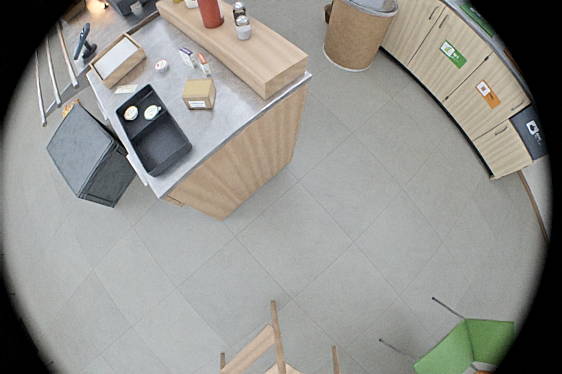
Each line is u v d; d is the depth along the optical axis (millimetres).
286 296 1449
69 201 1550
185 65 707
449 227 1509
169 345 1385
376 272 1467
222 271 1475
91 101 1702
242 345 1394
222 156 735
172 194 682
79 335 1364
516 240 1474
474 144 1508
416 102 1675
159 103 679
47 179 1585
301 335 1405
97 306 1417
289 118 875
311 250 1495
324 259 1485
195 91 614
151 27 753
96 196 1300
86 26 611
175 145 654
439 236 1499
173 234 1512
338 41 1475
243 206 1540
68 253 1480
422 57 1398
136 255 1487
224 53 628
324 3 1873
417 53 1408
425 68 1455
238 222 1524
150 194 1555
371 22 1171
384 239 1502
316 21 1815
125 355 1356
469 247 1480
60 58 1859
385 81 1702
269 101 679
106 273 1462
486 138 1348
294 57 611
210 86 619
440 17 981
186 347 1386
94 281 1449
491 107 1131
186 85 619
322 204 1541
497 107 1078
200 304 1439
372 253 1488
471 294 1415
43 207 1542
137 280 1459
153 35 742
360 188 1557
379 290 1447
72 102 1685
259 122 726
